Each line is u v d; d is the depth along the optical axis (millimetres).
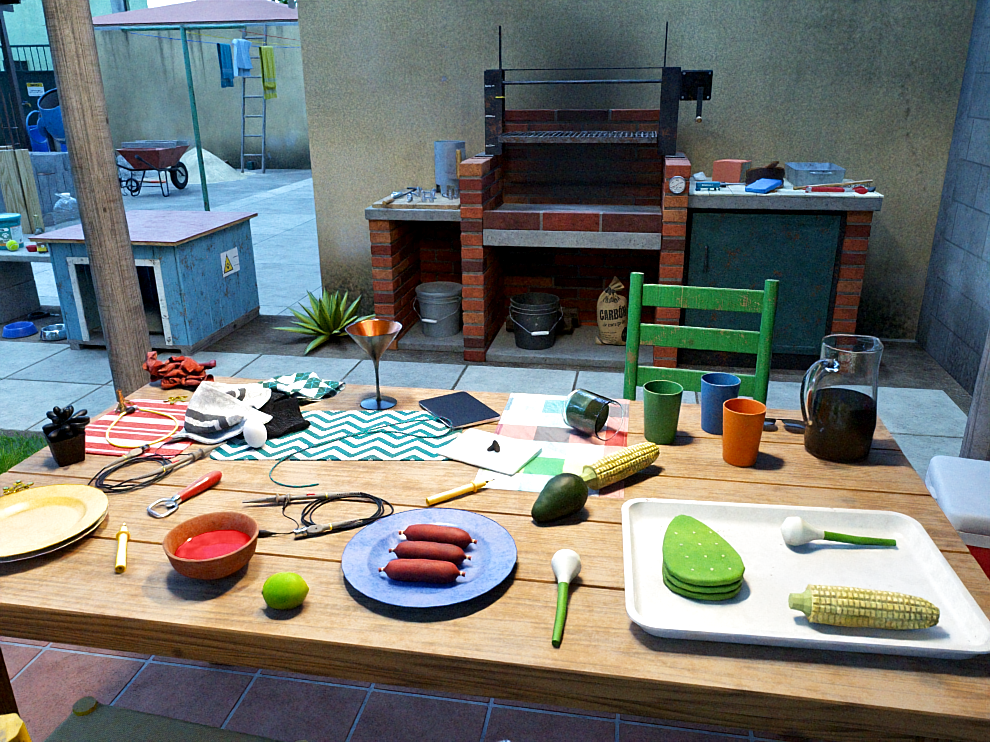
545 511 1222
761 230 3794
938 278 4133
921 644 922
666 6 4088
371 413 1644
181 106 13187
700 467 1407
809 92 4106
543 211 3888
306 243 7239
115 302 2746
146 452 1483
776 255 3821
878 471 1385
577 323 4544
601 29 4181
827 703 882
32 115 13600
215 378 1855
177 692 1939
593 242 3851
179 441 1521
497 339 4401
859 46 3993
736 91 4167
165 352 4368
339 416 1632
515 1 4210
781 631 987
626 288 4515
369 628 1006
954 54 3931
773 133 4204
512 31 4264
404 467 1420
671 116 3940
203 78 12956
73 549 1184
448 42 4342
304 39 4476
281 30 12465
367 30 4398
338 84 4529
